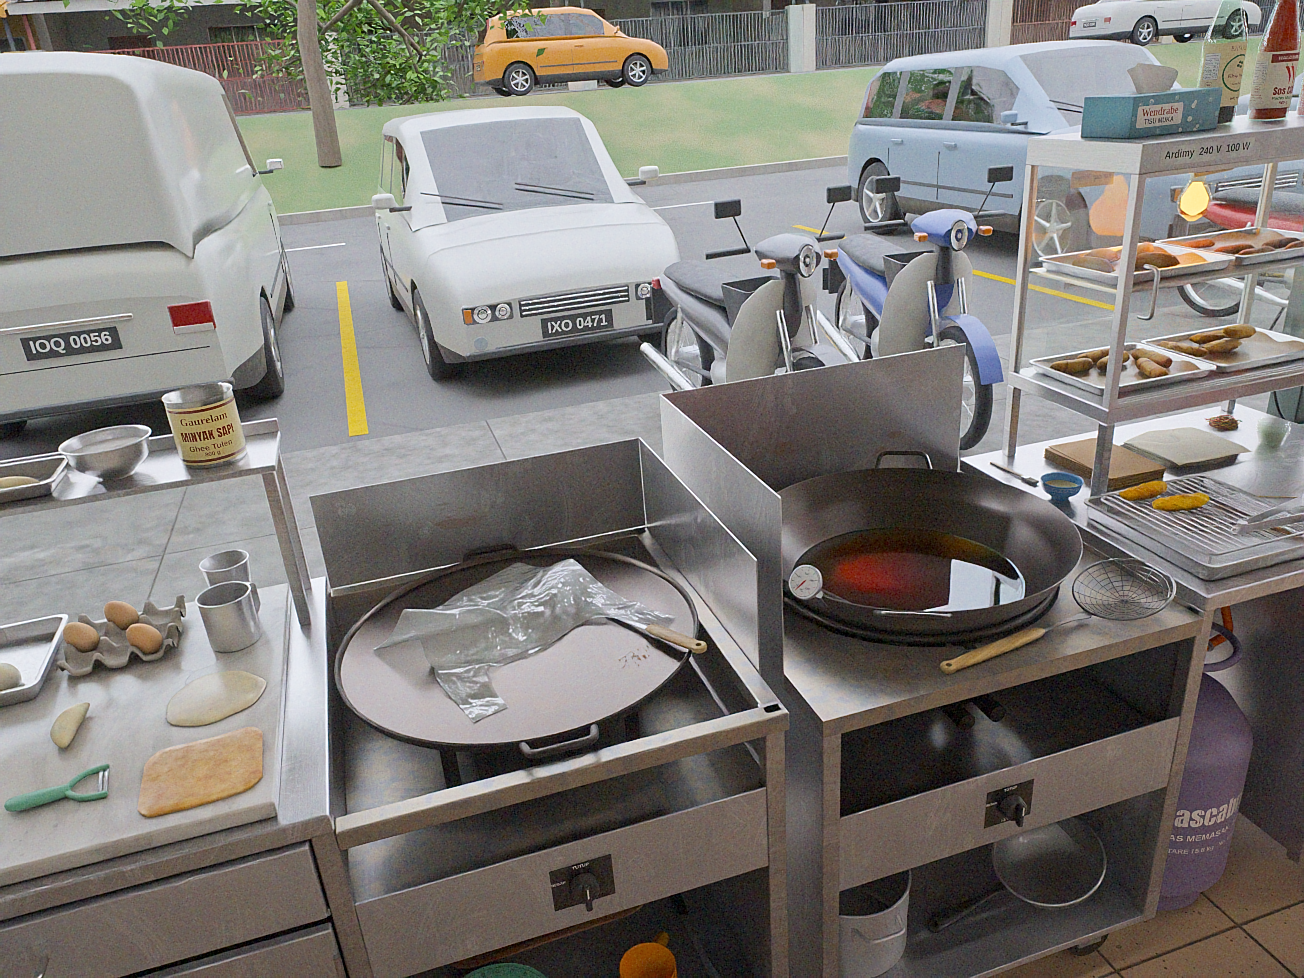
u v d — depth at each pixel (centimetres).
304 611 158.9
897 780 161.4
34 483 140.7
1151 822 173.8
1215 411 225.9
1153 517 177.9
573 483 184.6
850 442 200.7
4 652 153.3
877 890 187.9
